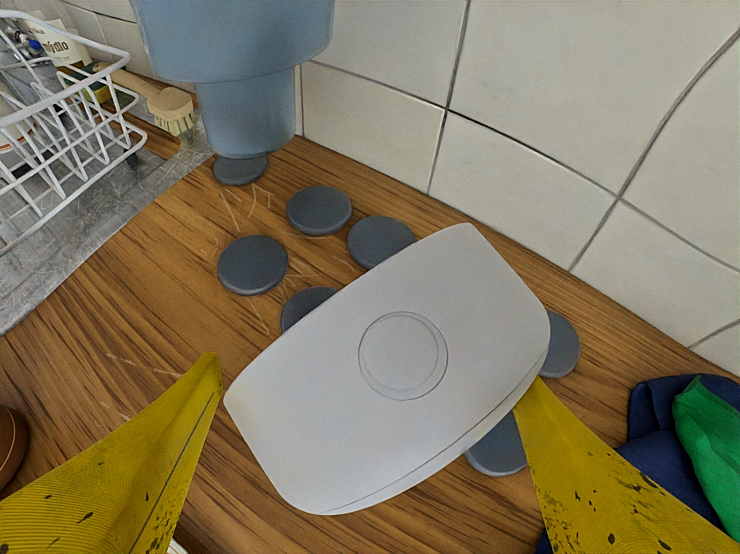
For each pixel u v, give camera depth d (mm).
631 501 51
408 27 261
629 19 170
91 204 352
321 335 75
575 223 293
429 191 371
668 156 205
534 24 206
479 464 224
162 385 248
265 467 87
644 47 174
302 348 75
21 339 254
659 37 168
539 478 75
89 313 275
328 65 333
